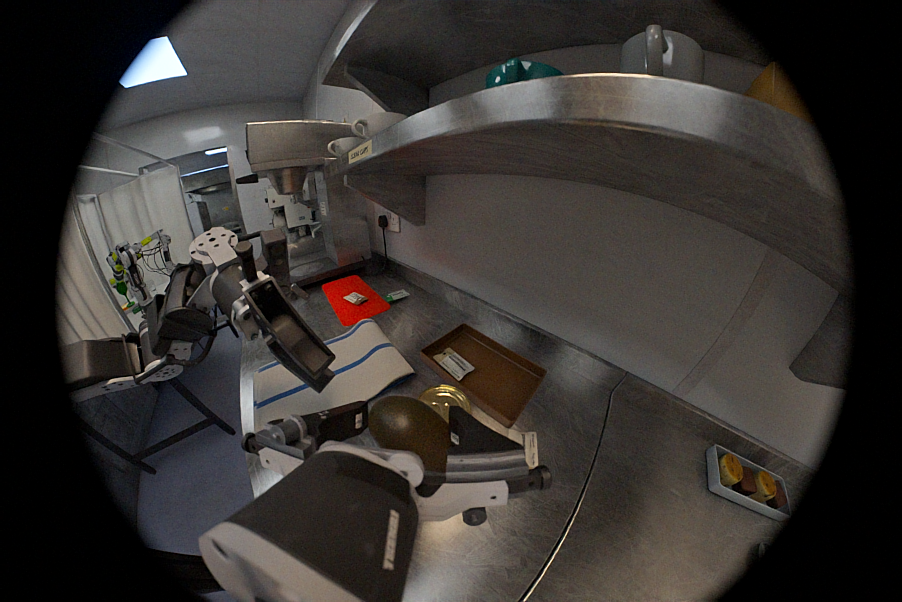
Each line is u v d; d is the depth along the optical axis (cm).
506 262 45.9
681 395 23.7
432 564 11.4
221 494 36.1
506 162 23.5
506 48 20.2
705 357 19.5
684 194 11.7
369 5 9.7
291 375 32.5
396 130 17.2
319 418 10.5
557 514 16.2
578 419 29.5
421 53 22.8
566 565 9.8
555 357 42.5
